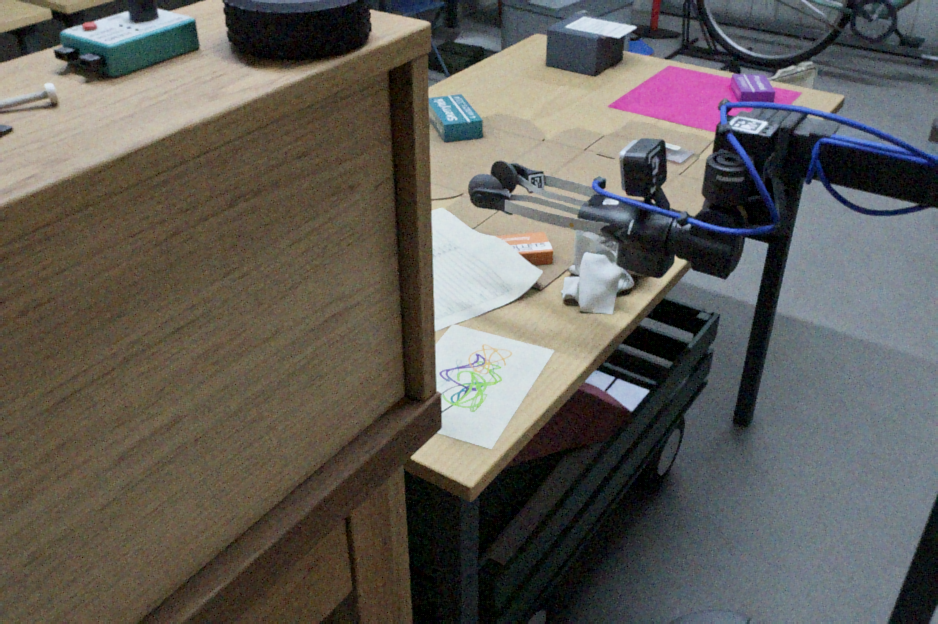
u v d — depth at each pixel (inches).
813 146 34.77
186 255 20.06
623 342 77.79
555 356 40.72
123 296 18.99
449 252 47.90
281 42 20.58
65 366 18.34
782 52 165.27
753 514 73.47
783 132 35.00
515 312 43.58
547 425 67.08
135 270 19.03
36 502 18.81
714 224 35.25
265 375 23.58
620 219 37.10
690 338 93.22
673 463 78.30
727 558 69.79
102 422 19.59
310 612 29.35
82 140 17.31
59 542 19.65
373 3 122.94
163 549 22.46
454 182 54.69
